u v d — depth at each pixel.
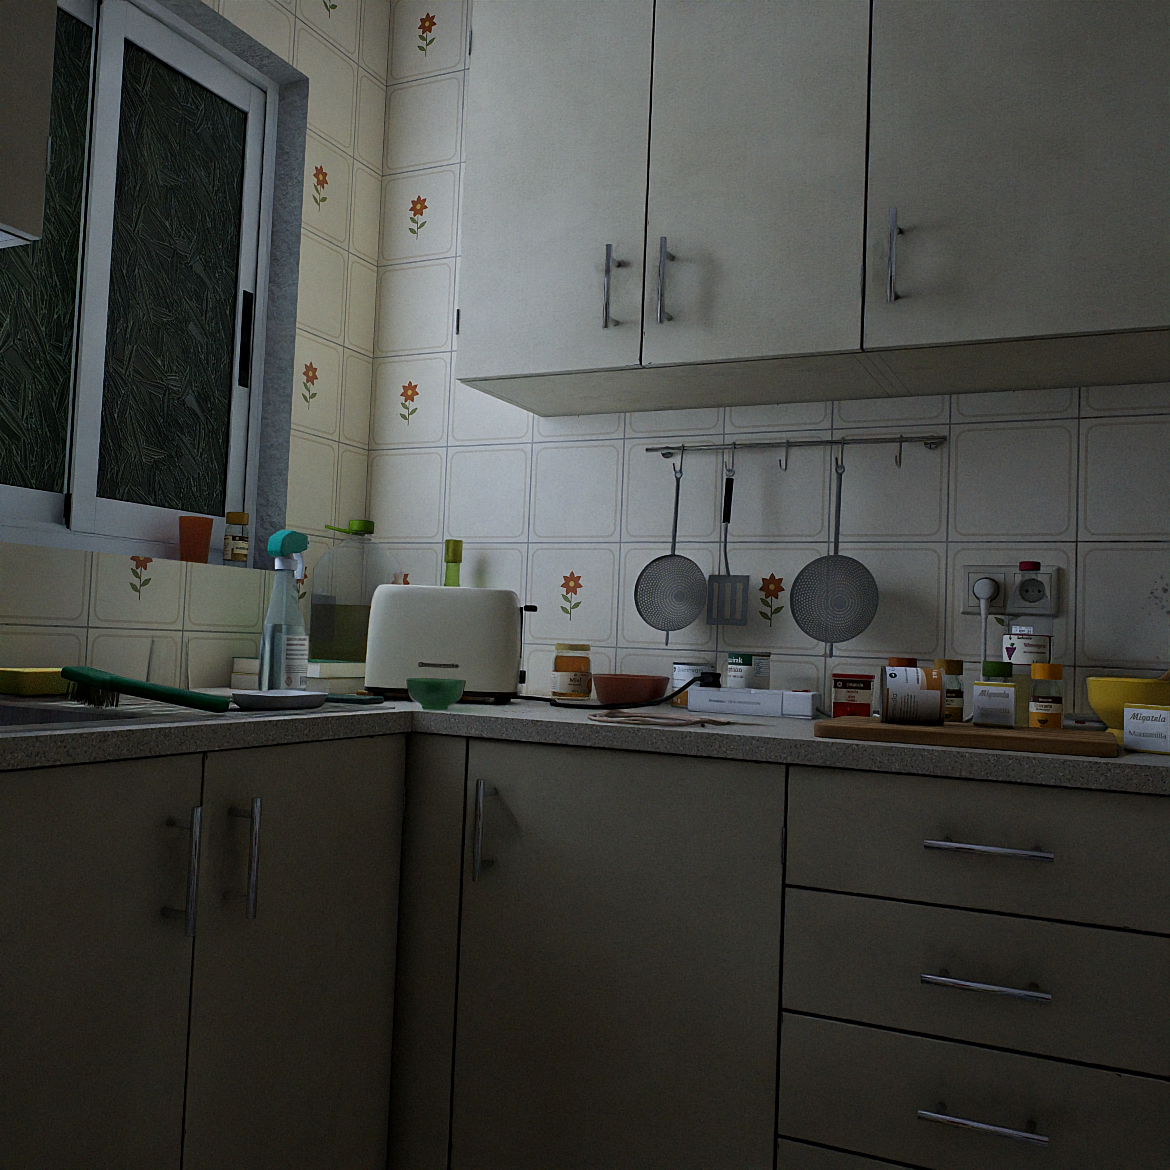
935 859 1.320
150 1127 1.213
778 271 1.724
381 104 2.466
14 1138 1.064
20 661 1.682
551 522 2.237
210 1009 1.290
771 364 1.767
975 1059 1.287
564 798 1.530
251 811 1.295
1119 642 1.787
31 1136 1.081
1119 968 1.231
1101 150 1.537
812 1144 1.364
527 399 2.096
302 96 2.255
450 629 1.853
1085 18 1.557
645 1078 1.456
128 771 1.180
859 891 1.355
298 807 1.423
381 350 2.441
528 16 1.945
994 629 1.869
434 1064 1.591
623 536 2.168
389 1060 1.607
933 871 1.320
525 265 1.917
